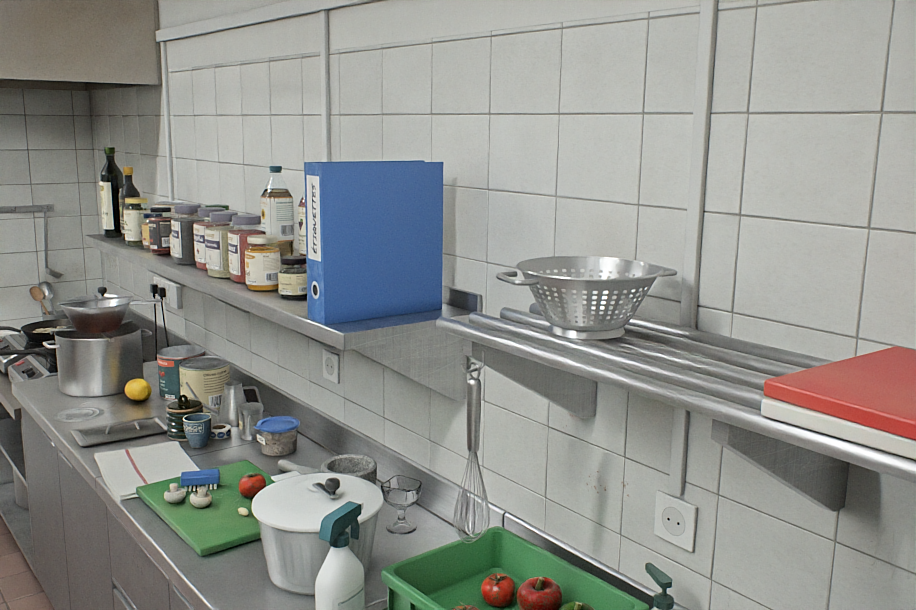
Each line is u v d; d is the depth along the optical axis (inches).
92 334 123.43
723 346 52.21
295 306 74.71
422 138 77.24
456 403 77.74
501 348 51.80
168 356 117.71
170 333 135.35
